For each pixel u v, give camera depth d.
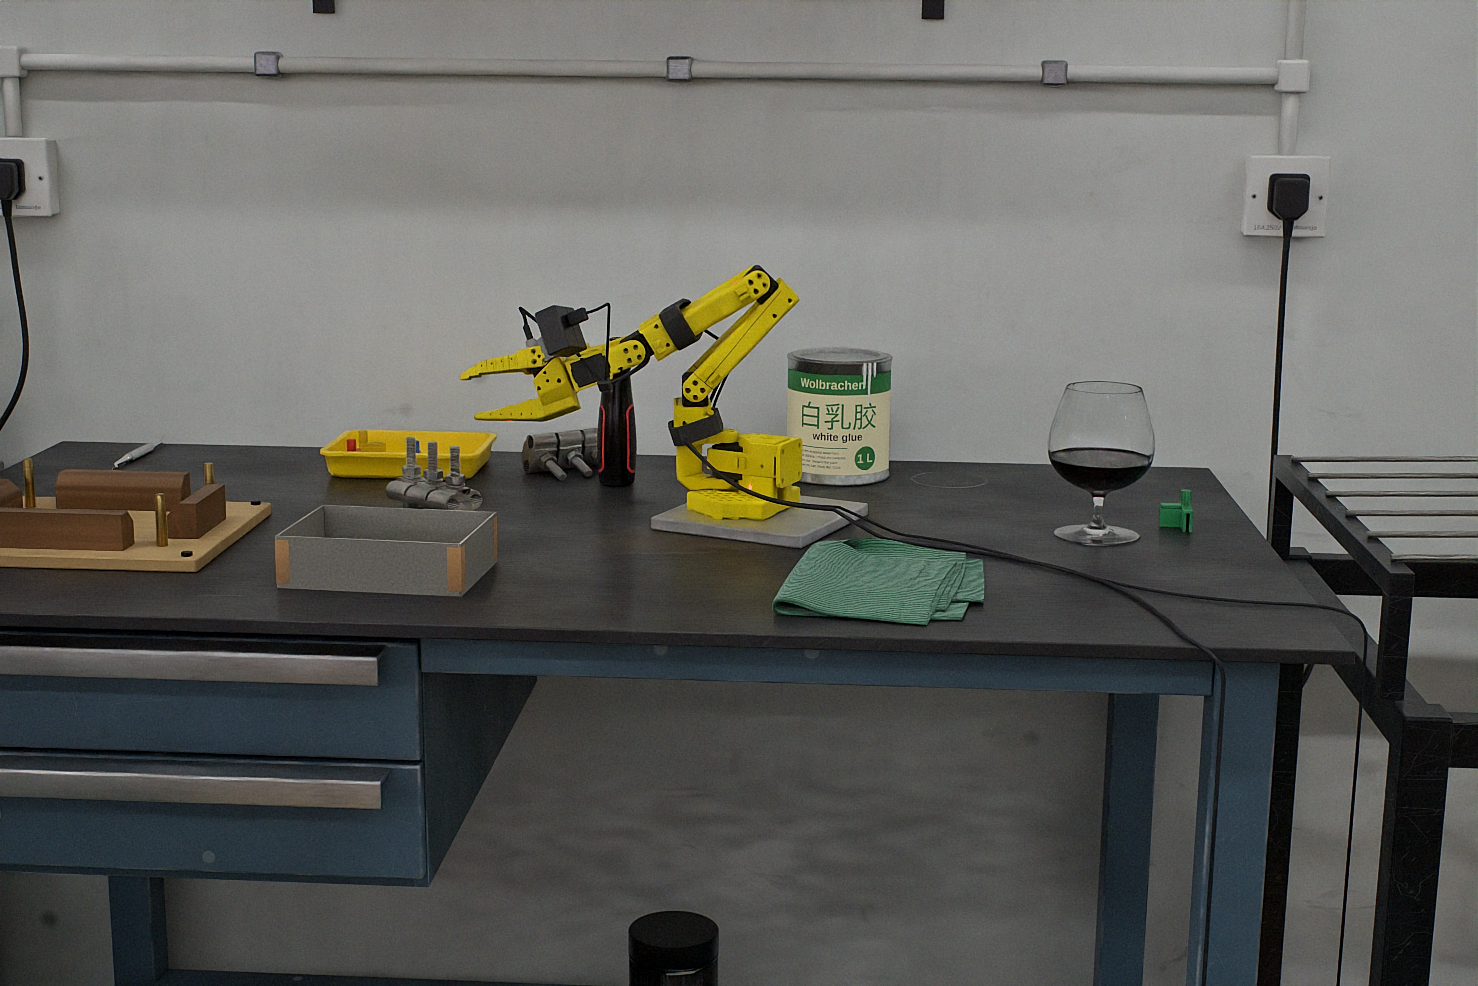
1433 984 2.373
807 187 2.220
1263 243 2.201
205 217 2.271
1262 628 1.625
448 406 2.300
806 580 1.688
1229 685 1.610
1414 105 2.159
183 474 1.941
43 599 1.671
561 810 2.398
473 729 1.897
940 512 2.017
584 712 2.369
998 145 2.197
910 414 2.267
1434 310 2.205
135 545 1.803
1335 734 2.315
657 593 1.709
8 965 2.490
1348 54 2.152
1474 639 2.281
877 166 2.210
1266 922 2.264
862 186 2.216
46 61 2.220
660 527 1.926
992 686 1.628
